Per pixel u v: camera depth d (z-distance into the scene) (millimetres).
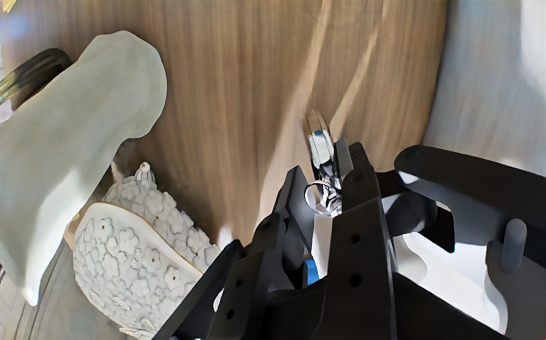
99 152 64
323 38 109
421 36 108
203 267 136
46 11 64
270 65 115
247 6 98
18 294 500
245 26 103
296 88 123
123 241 87
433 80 124
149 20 93
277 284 57
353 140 143
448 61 112
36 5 57
